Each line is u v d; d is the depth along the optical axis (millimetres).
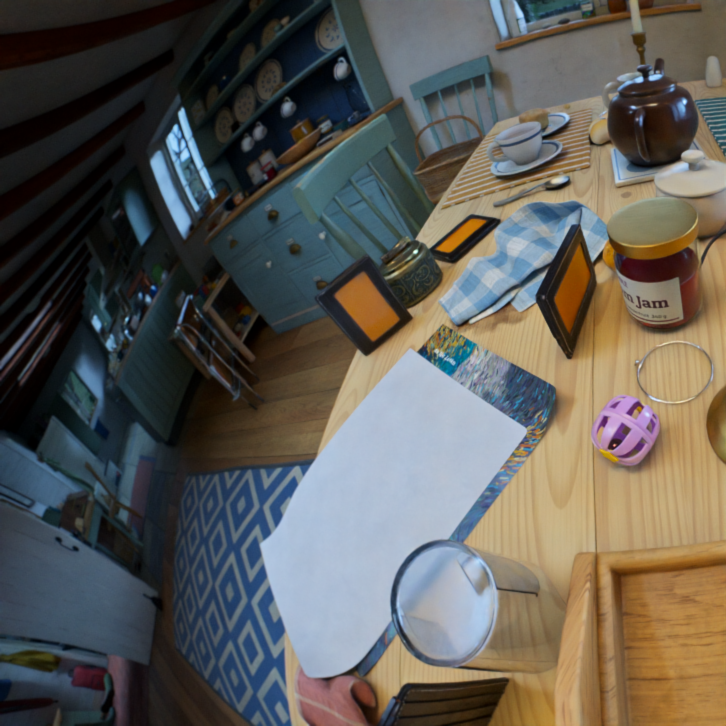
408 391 346
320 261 1554
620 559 201
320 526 257
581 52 1461
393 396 345
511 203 569
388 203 1426
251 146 1136
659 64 559
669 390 312
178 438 1401
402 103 1451
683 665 181
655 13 1341
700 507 250
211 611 657
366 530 255
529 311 395
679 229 284
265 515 1027
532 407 311
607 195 534
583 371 336
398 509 266
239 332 1669
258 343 1849
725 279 387
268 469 1176
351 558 238
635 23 728
